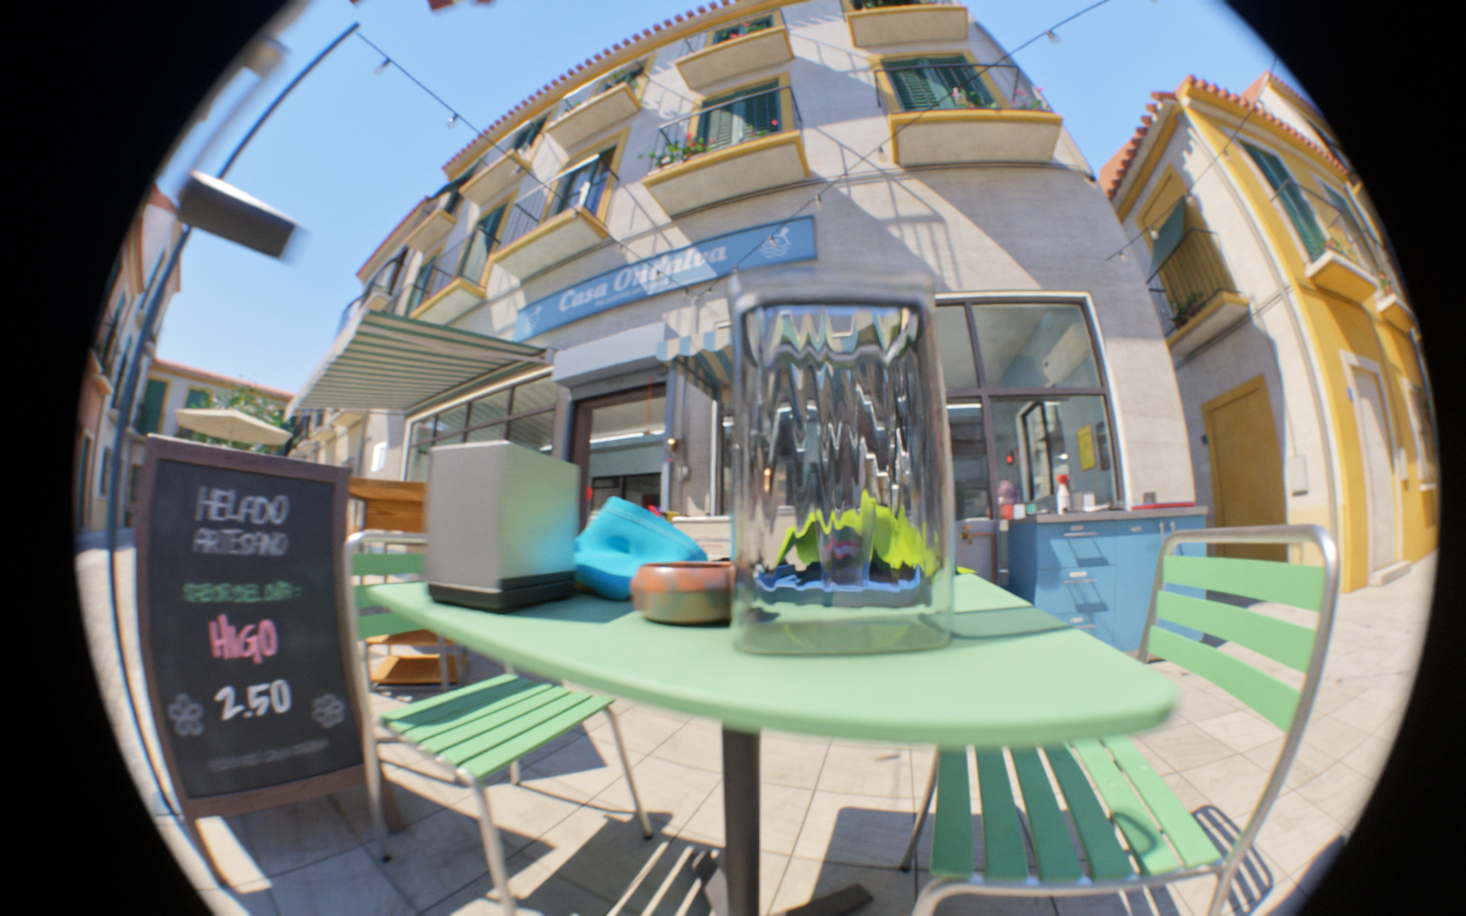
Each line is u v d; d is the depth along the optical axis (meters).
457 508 0.296
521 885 0.525
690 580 0.290
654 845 0.748
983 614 0.298
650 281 3.392
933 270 2.585
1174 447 1.881
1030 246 2.331
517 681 0.827
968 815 0.365
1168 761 0.696
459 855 0.550
